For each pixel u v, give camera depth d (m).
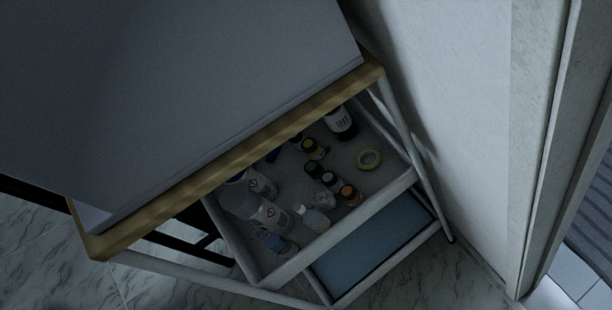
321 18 0.364
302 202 0.704
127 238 0.361
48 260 1.124
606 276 0.999
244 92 0.361
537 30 0.185
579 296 0.990
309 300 1.027
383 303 1.012
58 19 0.242
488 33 0.241
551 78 0.206
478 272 1.034
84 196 0.326
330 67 0.409
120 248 0.363
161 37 0.286
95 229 0.352
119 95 0.293
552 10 0.168
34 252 1.139
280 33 0.347
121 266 1.102
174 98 0.322
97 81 0.278
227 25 0.312
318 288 0.878
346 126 0.724
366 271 0.914
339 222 0.639
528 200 0.364
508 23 0.217
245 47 0.334
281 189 0.719
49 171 0.295
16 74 0.246
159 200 0.372
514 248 0.555
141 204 0.367
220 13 0.302
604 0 0.174
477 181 0.508
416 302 1.008
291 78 0.386
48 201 0.644
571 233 1.057
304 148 0.706
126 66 0.284
